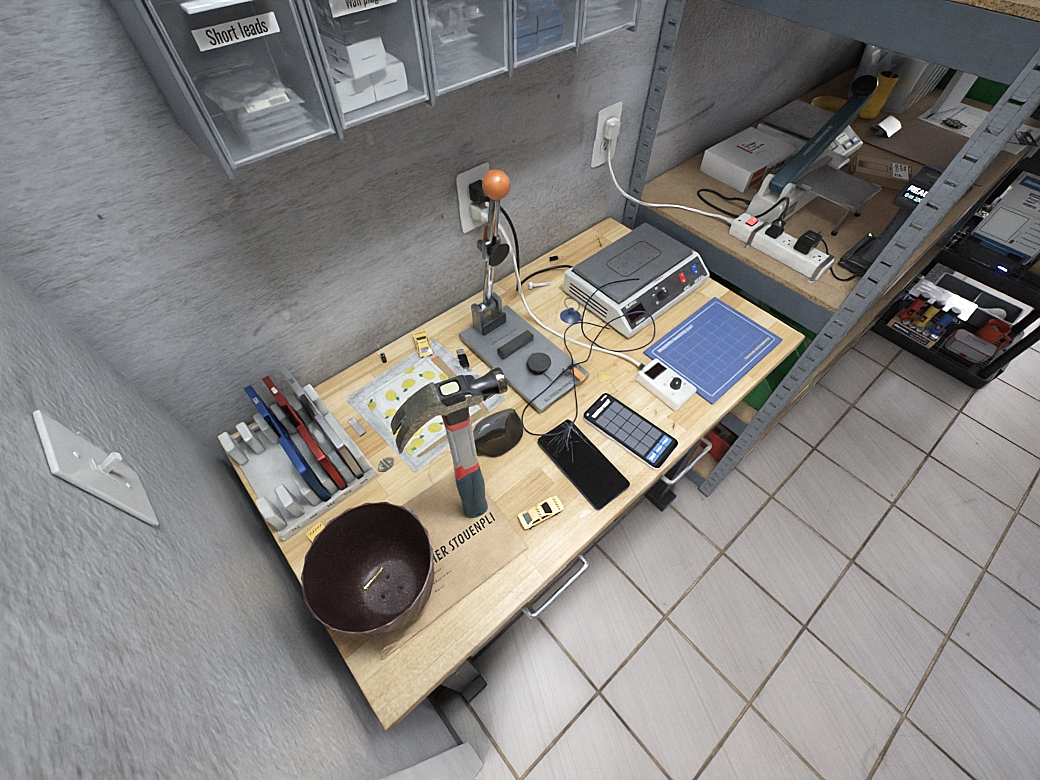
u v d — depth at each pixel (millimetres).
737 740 1269
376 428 834
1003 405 1902
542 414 852
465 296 1026
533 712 1305
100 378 550
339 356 890
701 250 1119
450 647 635
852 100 1034
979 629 1427
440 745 971
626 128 1033
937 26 633
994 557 1551
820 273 980
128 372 647
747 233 1053
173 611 358
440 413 476
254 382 797
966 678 1353
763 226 1048
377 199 735
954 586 1498
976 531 1602
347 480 754
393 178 731
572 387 870
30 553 261
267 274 692
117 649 274
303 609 697
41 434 346
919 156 1284
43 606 244
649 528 1607
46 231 498
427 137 725
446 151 764
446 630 647
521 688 1338
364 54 484
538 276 1069
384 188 731
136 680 272
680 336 956
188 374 708
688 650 1393
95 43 438
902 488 1693
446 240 886
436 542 714
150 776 235
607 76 897
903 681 1348
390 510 622
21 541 261
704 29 999
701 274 1024
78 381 484
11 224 477
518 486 771
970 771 1231
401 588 664
